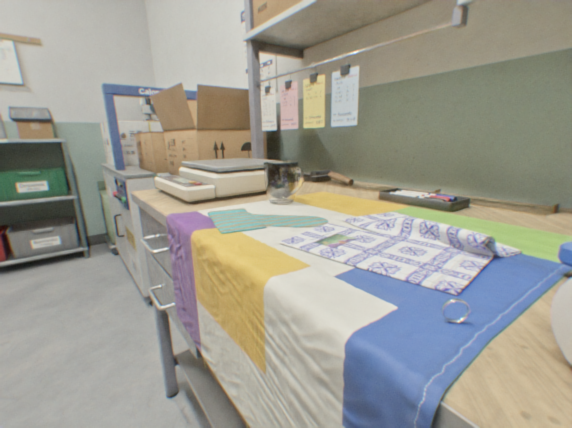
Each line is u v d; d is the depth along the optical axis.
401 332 0.252
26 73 2.426
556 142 0.663
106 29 2.668
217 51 1.837
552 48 0.645
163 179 0.916
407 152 0.944
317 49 1.178
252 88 1.134
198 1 1.927
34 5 2.384
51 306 1.852
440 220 0.582
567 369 0.213
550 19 0.641
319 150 1.260
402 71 0.915
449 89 0.817
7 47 2.327
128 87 1.750
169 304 0.791
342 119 0.830
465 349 0.232
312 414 0.302
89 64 2.643
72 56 2.568
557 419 0.177
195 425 1.062
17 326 1.661
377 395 0.227
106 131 2.112
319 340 0.272
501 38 0.711
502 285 0.329
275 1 0.955
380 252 0.416
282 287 0.329
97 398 1.184
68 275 2.273
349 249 0.430
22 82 2.404
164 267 0.820
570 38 0.622
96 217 2.888
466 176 0.818
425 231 0.463
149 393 1.200
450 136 0.834
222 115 1.212
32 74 2.447
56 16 2.467
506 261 0.390
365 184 1.044
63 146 2.350
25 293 2.019
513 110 0.713
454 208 0.644
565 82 0.637
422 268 0.364
